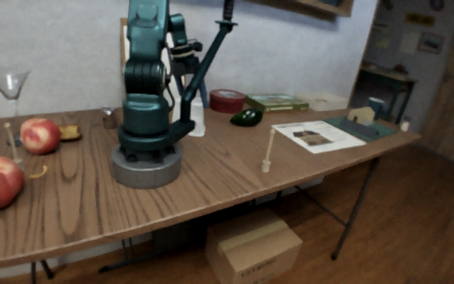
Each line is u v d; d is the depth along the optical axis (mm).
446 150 2754
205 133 733
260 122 881
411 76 2945
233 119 807
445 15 2391
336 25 1256
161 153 478
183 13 838
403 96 3080
